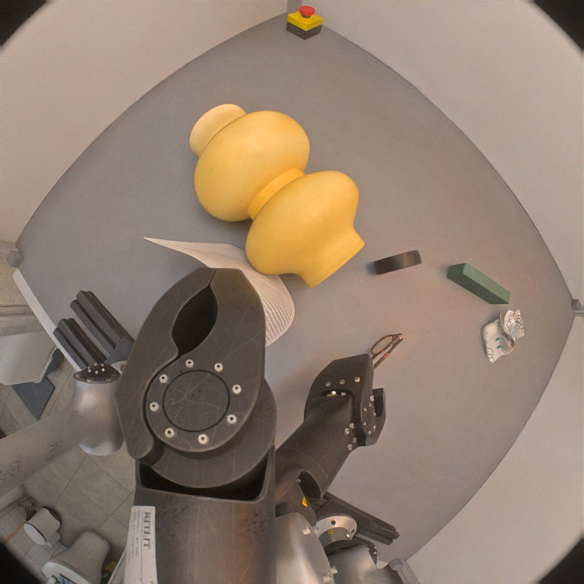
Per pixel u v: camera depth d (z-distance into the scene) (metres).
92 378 0.263
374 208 0.487
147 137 0.444
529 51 0.226
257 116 0.279
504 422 0.513
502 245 0.525
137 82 0.400
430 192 0.504
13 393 0.983
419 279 0.493
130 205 0.437
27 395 0.994
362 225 0.483
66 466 1.007
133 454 0.073
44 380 1.014
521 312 0.527
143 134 0.443
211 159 0.285
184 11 0.315
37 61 0.183
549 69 0.222
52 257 0.413
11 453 0.118
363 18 0.417
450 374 0.495
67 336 0.377
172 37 0.359
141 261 0.437
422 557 0.448
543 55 0.209
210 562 0.057
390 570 0.549
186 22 0.345
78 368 0.416
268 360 0.456
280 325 0.356
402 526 0.474
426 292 0.494
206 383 0.099
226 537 0.065
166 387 0.095
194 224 0.450
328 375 0.344
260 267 0.338
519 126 0.384
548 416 0.469
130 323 0.431
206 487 0.079
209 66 0.462
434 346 0.492
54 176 0.400
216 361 0.107
